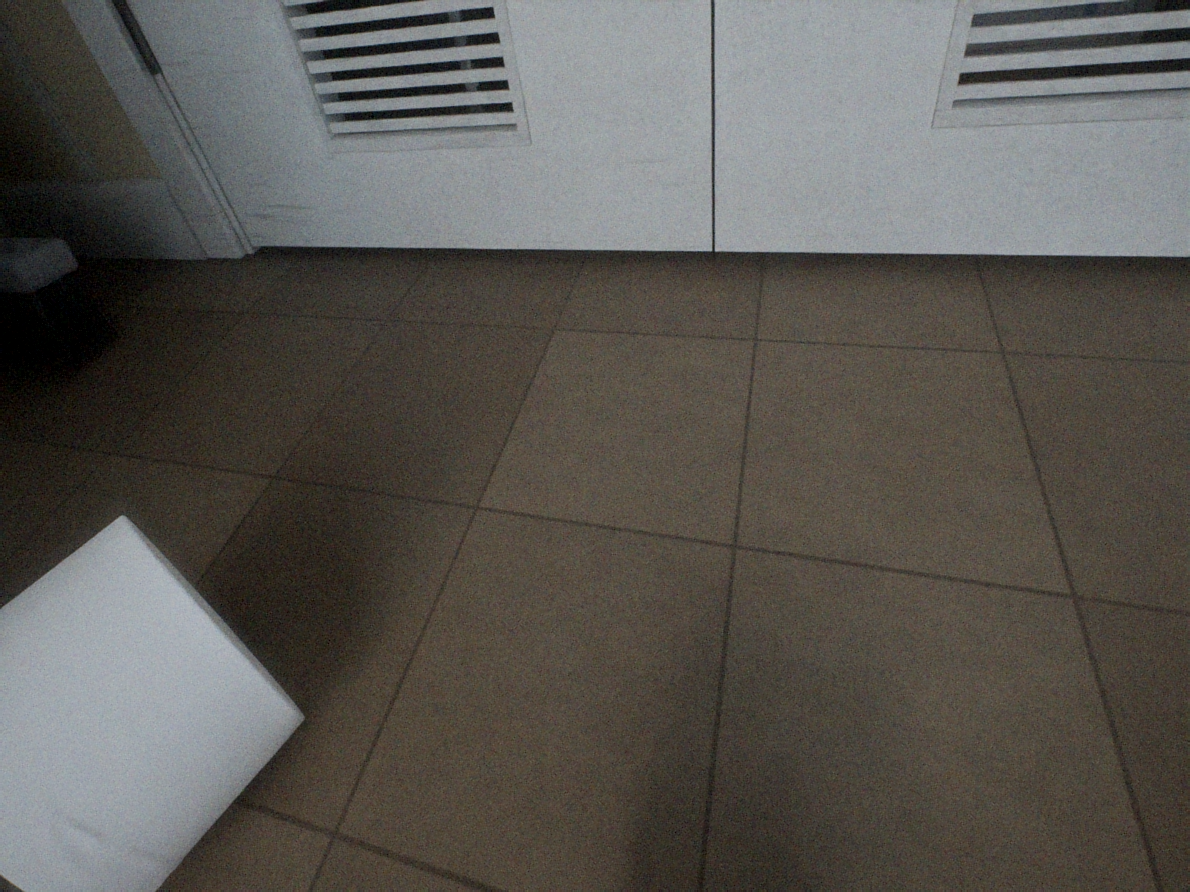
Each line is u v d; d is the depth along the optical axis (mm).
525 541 410
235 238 747
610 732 320
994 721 297
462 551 412
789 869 270
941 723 300
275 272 722
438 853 295
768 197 546
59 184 769
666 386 490
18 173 789
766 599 356
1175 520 351
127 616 255
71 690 240
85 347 628
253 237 749
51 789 231
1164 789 269
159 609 259
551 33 509
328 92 601
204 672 263
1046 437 402
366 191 660
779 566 369
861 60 461
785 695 319
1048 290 497
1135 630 315
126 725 246
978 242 521
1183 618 315
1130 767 276
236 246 749
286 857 304
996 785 280
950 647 323
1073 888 252
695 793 296
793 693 319
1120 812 266
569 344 545
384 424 511
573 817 297
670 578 375
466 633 371
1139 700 293
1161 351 436
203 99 642
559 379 515
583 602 373
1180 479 367
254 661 314
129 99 650
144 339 664
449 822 303
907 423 428
